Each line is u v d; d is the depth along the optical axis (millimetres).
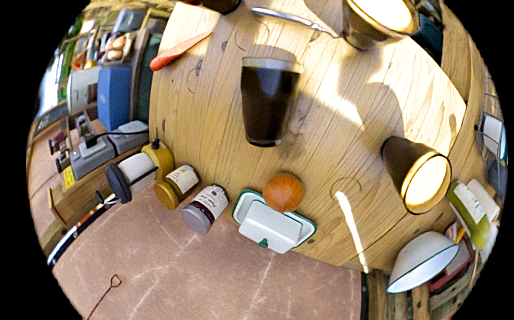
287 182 240
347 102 197
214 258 340
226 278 304
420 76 125
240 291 284
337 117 212
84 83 254
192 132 309
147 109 434
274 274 355
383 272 381
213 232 407
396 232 258
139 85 343
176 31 207
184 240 346
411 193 117
